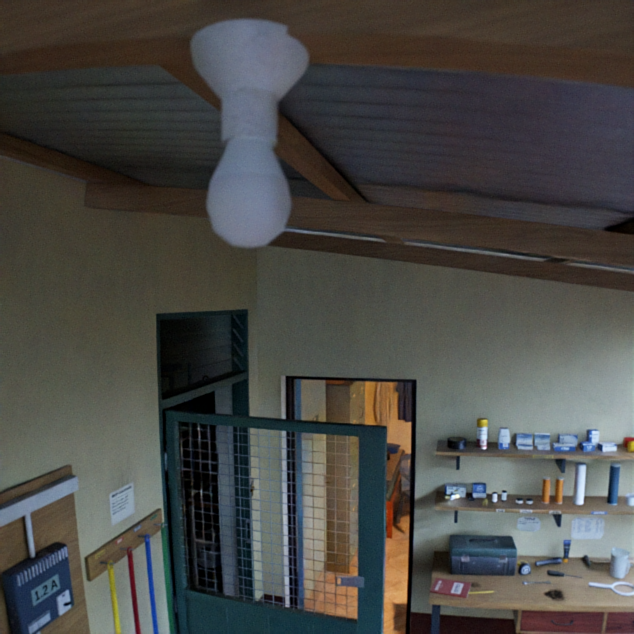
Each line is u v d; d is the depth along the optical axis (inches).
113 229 80.34
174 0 14.25
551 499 120.92
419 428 131.29
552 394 123.26
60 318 68.87
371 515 83.31
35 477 63.27
